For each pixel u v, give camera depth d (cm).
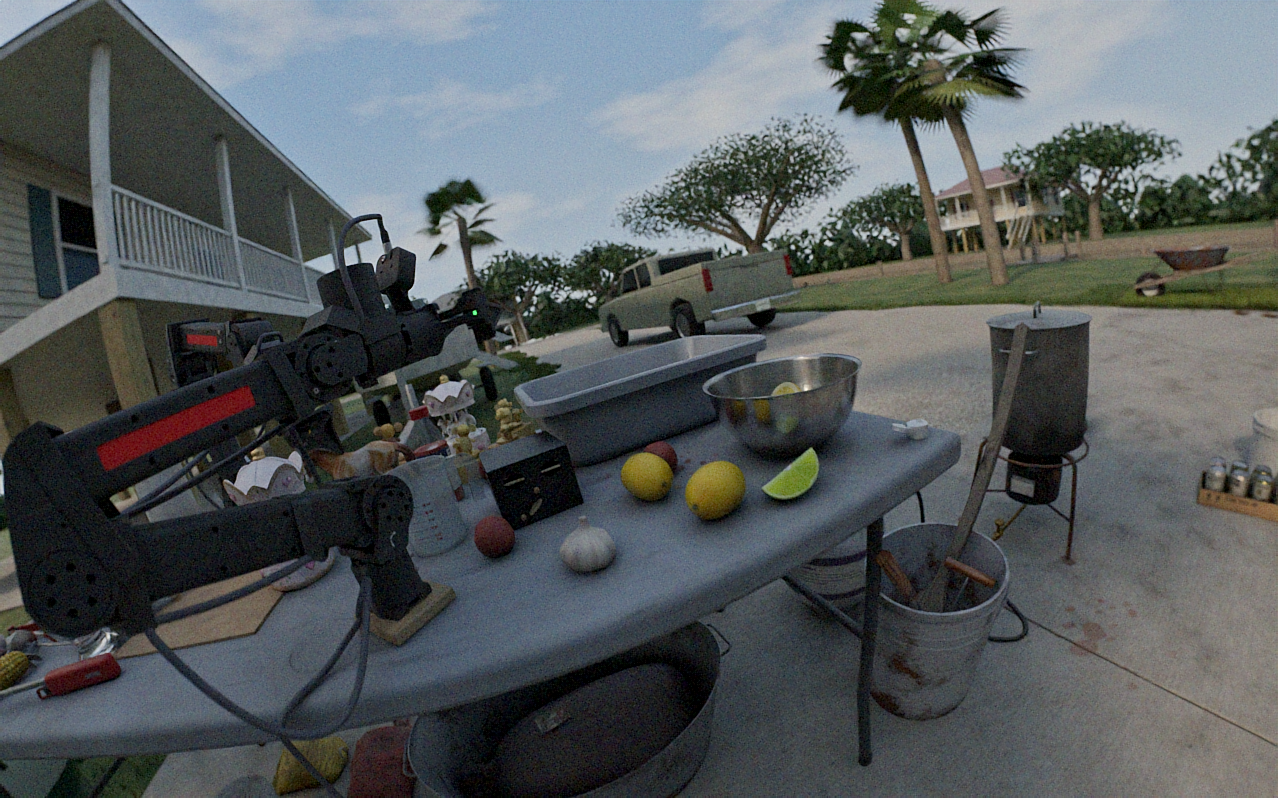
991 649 71.9
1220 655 32.8
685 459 62.2
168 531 17.9
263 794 52.4
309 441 61.5
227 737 22.2
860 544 94.5
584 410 65.4
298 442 33.6
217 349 50.9
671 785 62.9
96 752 16.7
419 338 42.0
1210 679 31.1
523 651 30.3
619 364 98.0
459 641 32.1
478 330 46.4
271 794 53.1
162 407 18.7
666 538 42.5
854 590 96.6
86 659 23.2
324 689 26.5
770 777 65.2
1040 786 38.4
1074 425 81.3
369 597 31.2
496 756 72.2
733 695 90.1
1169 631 45.8
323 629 35.4
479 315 43.4
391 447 68.4
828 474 45.8
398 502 35.7
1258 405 78.2
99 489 14.2
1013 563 93.1
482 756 78.2
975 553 70.8
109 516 17.6
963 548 71.5
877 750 62.3
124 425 16.2
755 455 56.9
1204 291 226.6
